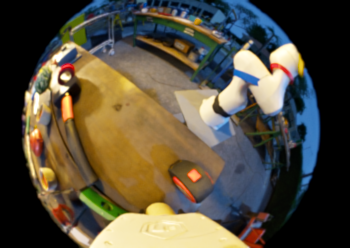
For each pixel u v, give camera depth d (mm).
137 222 53
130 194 148
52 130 108
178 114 1126
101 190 132
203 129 464
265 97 172
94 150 150
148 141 188
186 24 594
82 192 88
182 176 128
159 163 183
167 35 1507
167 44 1104
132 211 136
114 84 198
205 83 1403
